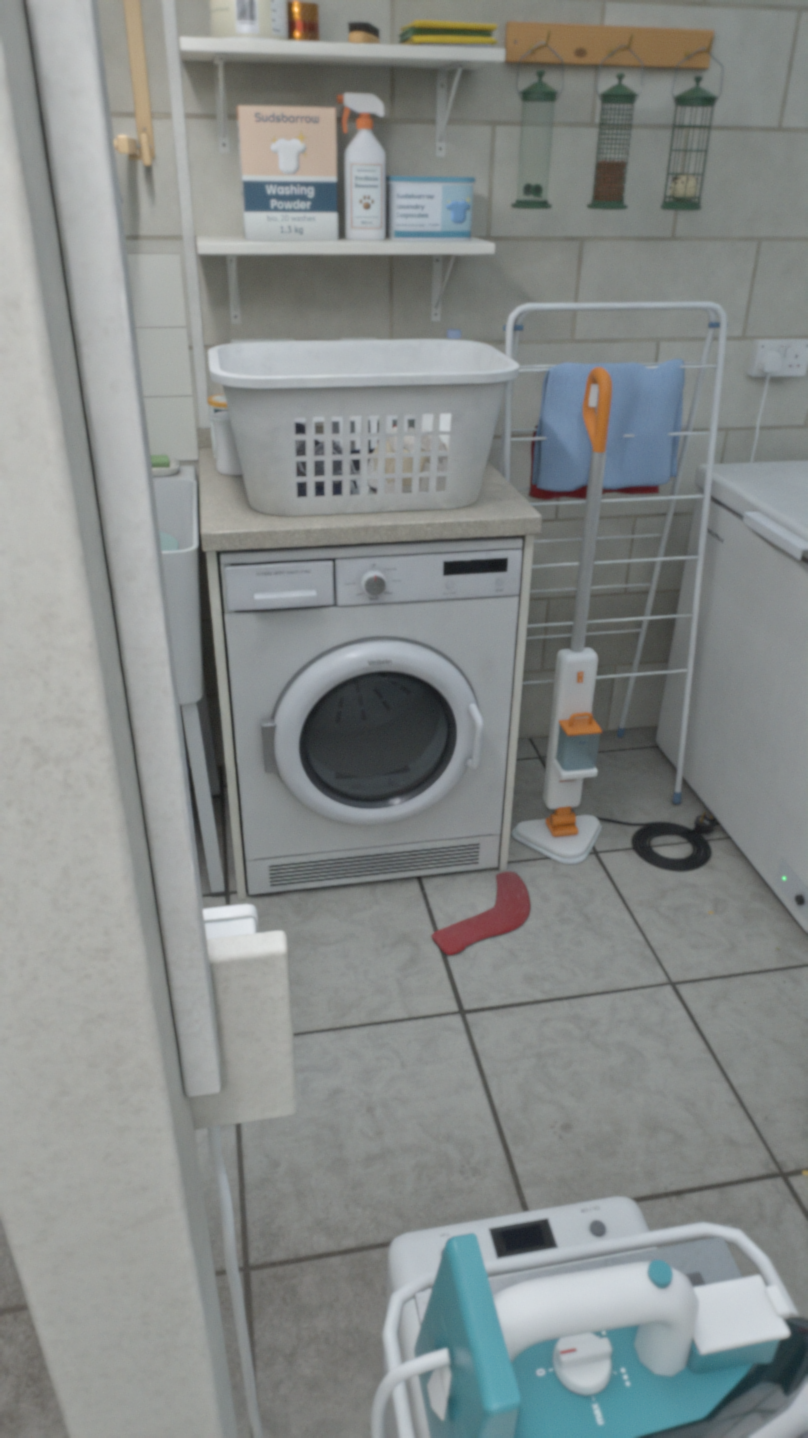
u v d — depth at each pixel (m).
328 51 1.819
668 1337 0.523
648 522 2.667
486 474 2.175
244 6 1.784
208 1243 0.500
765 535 2.114
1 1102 0.347
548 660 2.824
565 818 2.464
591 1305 0.501
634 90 2.146
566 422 2.192
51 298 0.240
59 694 0.275
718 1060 1.901
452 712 2.088
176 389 2.265
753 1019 1.991
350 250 1.992
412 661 2.001
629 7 2.067
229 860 2.417
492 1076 1.859
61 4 0.235
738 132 2.227
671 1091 1.833
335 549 1.898
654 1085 1.845
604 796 2.682
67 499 0.250
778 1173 1.690
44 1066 0.342
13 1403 1.361
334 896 2.304
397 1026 1.960
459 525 1.903
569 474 2.238
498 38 2.050
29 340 0.229
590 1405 0.526
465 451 1.884
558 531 2.630
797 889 2.170
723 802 2.476
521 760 2.839
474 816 2.286
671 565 2.746
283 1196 1.637
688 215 2.295
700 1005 2.022
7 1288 1.498
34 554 0.254
